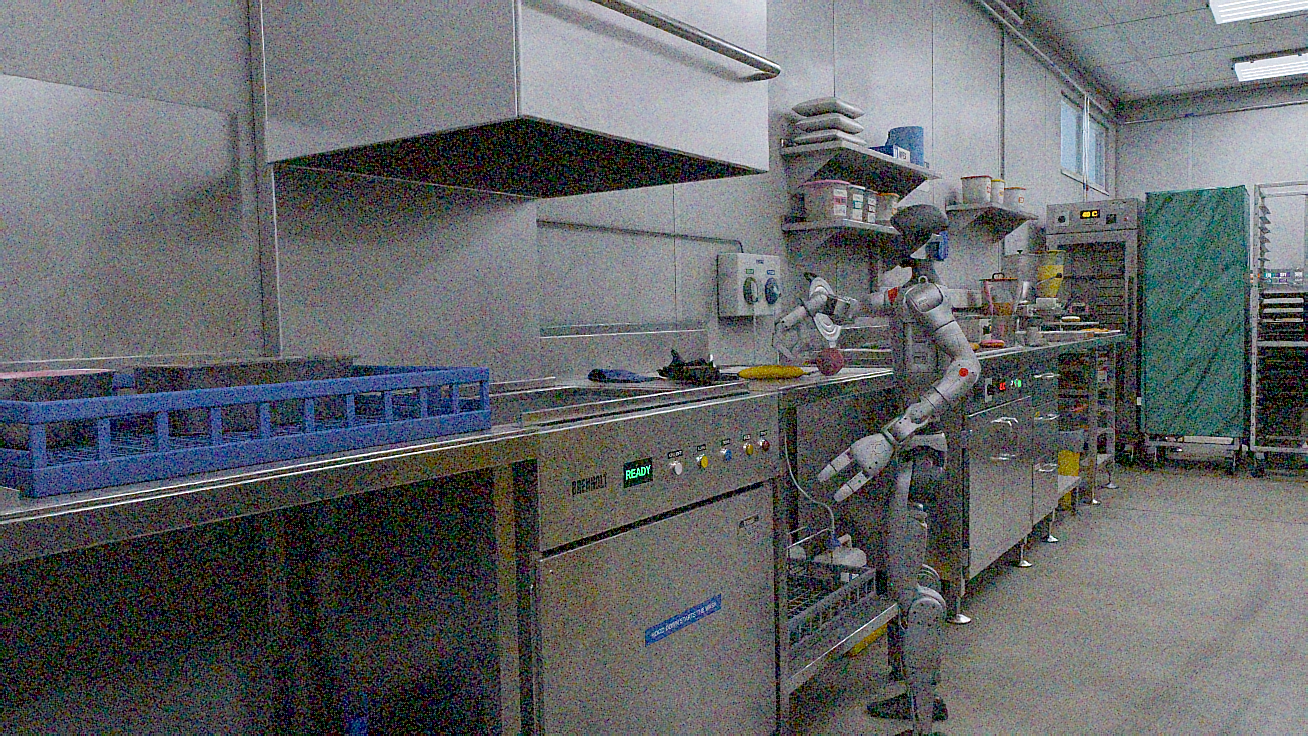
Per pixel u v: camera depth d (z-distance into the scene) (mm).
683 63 1776
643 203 2884
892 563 2278
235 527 1816
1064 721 2493
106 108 1609
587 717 1573
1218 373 6000
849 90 4110
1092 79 8182
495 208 2291
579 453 1526
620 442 1615
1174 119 8997
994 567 3991
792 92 3673
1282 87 8509
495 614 1418
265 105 1776
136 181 1651
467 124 1489
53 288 1546
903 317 2284
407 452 1233
